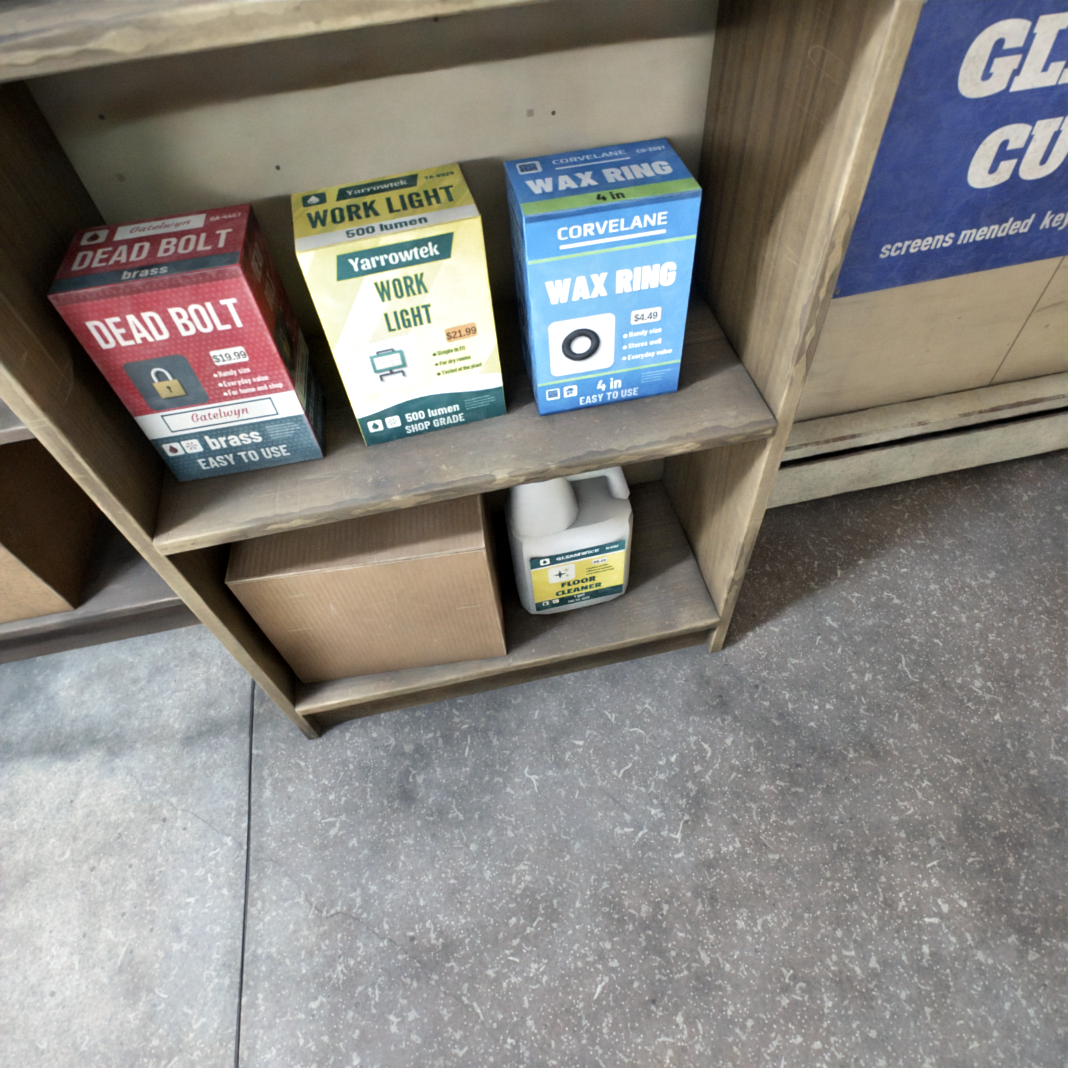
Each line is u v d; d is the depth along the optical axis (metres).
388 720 1.085
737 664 1.108
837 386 1.103
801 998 0.838
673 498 1.149
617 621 1.032
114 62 0.362
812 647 1.118
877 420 1.138
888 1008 0.826
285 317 0.647
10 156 0.544
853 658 1.103
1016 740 1.009
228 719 1.101
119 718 1.112
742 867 0.930
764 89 0.598
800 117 0.552
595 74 0.677
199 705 1.118
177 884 0.956
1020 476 1.305
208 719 1.103
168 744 1.081
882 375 1.104
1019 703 1.042
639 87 0.694
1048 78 0.769
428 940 0.899
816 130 0.534
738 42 0.625
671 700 1.079
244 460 0.693
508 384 0.761
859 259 0.914
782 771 1.003
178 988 0.881
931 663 1.089
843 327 1.006
